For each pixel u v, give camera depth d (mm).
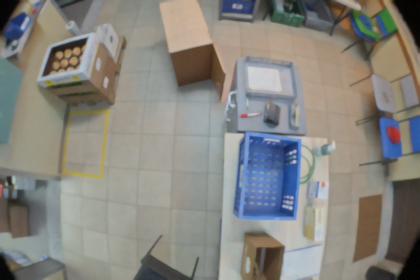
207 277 1757
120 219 1854
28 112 1344
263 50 2184
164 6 1590
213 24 2247
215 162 1960
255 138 1050
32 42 1210
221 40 2202
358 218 1830
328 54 2205
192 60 1686
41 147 1575
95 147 1979
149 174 1936
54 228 1805
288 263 1081
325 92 2102
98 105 2062
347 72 2166
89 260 1757
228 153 1208
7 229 1374
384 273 1364
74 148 1976
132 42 2205
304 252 1092
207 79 2101
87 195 1889
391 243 1670
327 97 2091
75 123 2027
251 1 2107
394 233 1667
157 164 1954
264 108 1278
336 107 2071
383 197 1872
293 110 1224
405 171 1536
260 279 990
